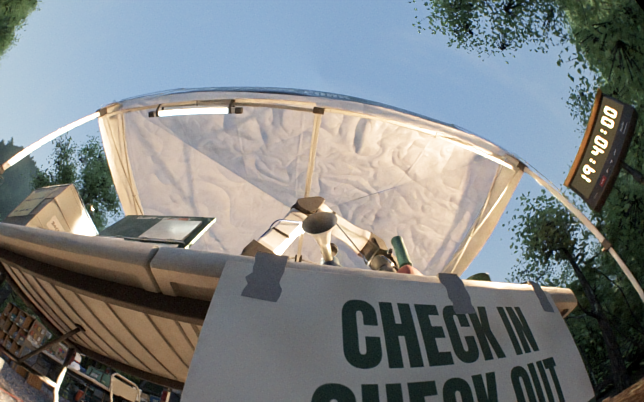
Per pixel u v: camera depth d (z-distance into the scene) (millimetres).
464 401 182
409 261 473
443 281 311
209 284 289
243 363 199
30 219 360
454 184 1730
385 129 1424
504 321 264
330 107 1261
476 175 1585
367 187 2104
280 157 1778
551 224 1990
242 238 2619
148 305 295
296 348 218
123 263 272
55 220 460
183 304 308
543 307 290
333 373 203
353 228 724
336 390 191
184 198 1971
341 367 208
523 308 286
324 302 264
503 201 1443
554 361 209
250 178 2148
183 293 328
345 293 277
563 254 2130
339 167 1842
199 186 1970
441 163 1632
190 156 1765
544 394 174
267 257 304
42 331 2602
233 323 228
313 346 222
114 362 692
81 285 288
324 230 473
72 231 542
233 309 241
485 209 1663
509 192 1371
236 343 213
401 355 222
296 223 618
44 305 488
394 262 690
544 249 2440
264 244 503
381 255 679
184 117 1395
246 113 1388
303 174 1974
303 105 1324
